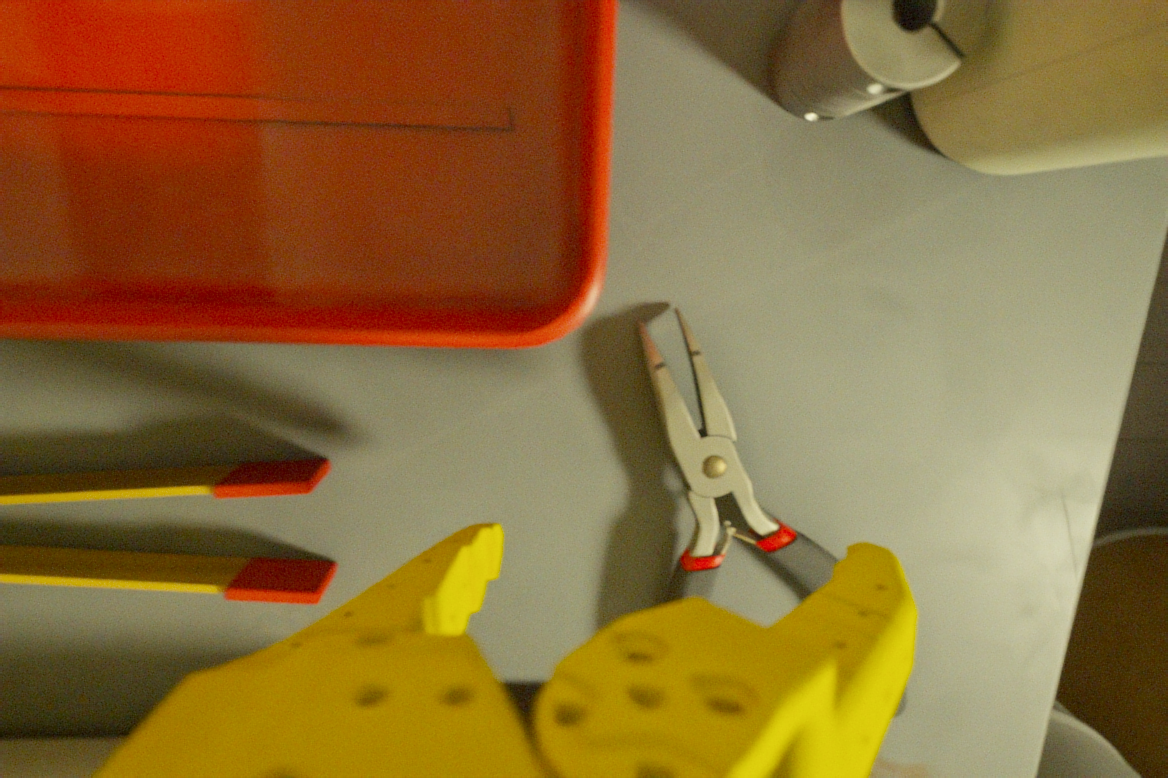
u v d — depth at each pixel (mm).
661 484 165
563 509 166
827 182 149
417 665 62
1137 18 88
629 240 150
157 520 162
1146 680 958
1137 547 1140
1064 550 174
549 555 169
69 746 168
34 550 160
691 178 147
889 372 160
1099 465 169
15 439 156
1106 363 162
